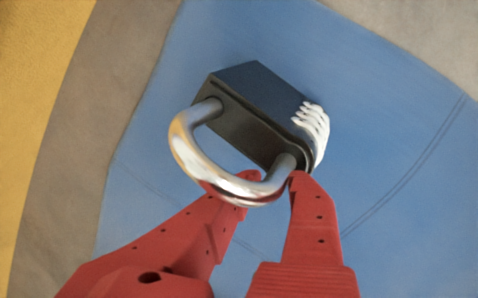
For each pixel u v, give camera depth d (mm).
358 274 207
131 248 80
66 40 209
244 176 113
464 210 169
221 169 89
